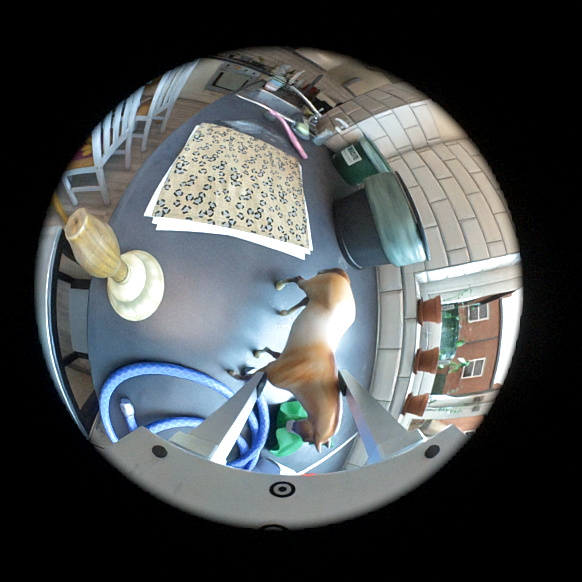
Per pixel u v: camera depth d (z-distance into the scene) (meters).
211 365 0.190
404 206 0.243
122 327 0.126
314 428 0.098
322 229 0.369
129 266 0.099
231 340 0.213
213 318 0.203
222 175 0.224
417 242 0.249
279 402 0.242
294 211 0.313
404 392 0.355
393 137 0.350
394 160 0.462
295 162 0.349
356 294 0.427
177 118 0.835
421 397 0.304
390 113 0.230
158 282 0.156
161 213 0.165
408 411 0.311
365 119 0.318
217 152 0.218
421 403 0.283
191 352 0.178
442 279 0.422
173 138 0.164
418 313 0.394
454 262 0.295
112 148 0.266
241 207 0.241
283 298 0.275
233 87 0.806
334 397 0.108
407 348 0.403
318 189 0.395
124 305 0.114
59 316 0.277
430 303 0.368
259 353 0.224
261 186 0.270
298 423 0.110
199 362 0.182
